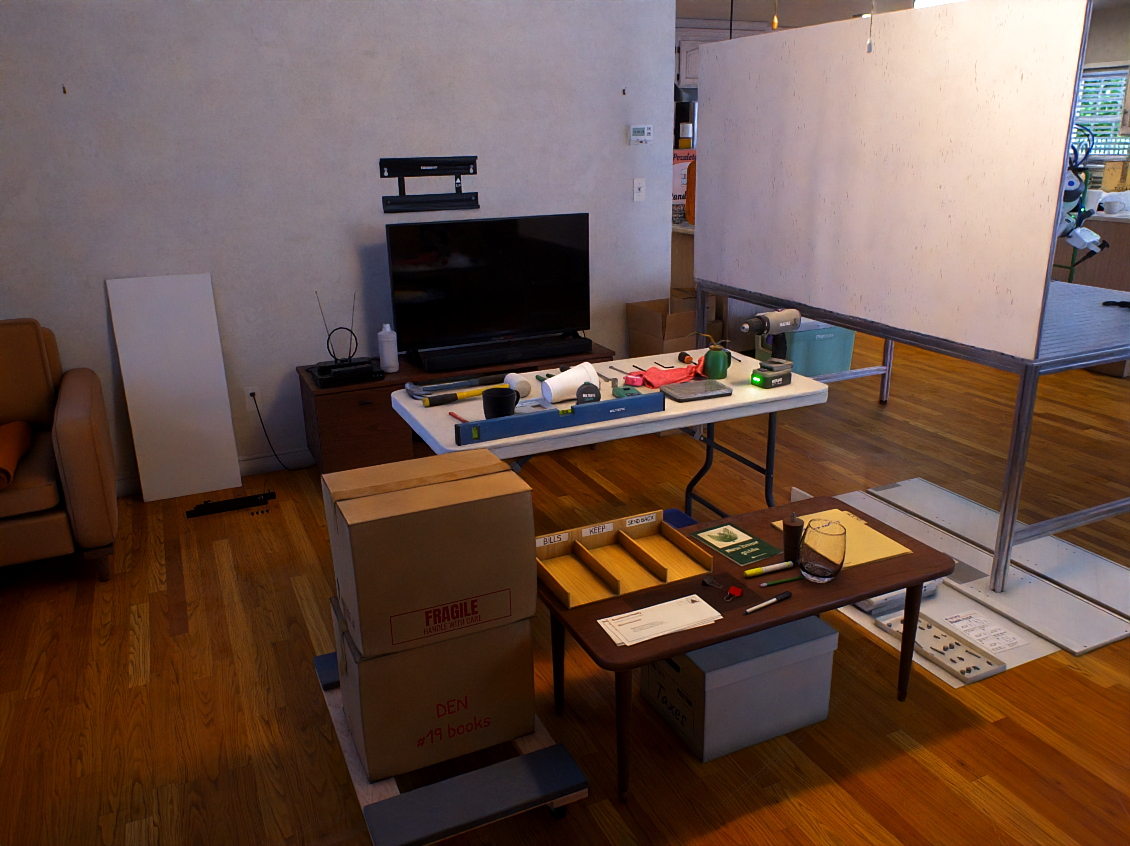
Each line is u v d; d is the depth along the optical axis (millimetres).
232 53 3576
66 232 3502
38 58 3308
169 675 2558
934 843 1911
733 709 2155
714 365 2744
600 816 2003
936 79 2786
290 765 2183
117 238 3583
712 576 2182
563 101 4224
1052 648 2609
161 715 2381
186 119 3571
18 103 3320
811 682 2250
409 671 1913
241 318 3872
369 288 4075
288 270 3901
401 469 2035
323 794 2085
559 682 2313
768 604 2040
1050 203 2501
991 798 2036
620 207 4507
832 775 2117
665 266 4717
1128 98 7350
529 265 4088
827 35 3190
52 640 2748
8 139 3338
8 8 3229
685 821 1984
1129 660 2550
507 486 1925
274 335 3952
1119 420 4608
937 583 2879
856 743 2226
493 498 1876
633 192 4509
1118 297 3551
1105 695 2395
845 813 1999
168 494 3812
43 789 2117
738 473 3987
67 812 2043
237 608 2917
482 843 1932
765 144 3599
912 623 2299
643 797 2058
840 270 3304
